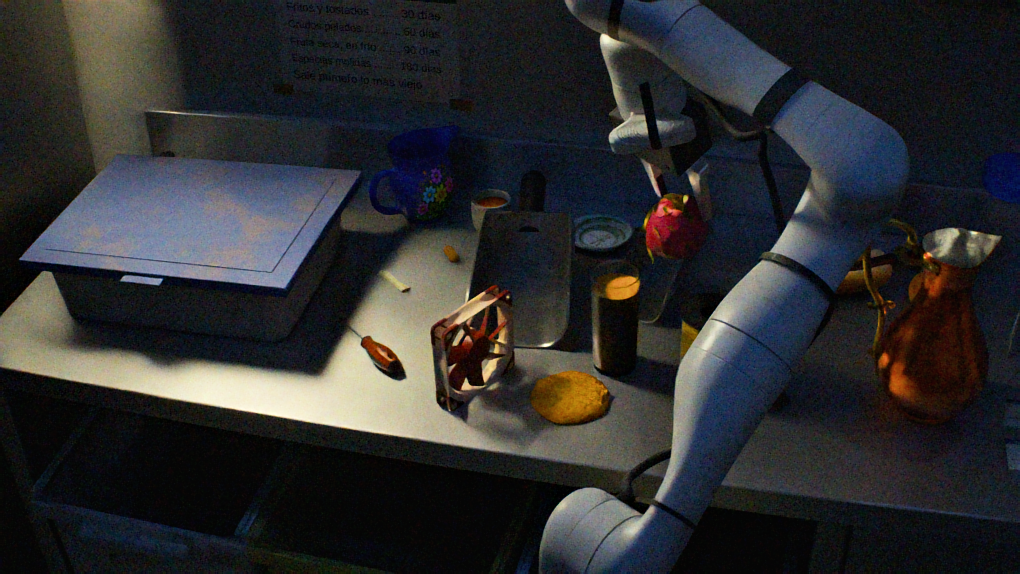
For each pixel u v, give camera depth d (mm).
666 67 1338
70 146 2100
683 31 1215
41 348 1723
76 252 1708
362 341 1686
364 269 1861
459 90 1977
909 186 1848
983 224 1849
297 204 1789
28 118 1967
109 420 2019
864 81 1799
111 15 2061
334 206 1784
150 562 1836
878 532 1479
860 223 1185
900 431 1529
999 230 1847
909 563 1474
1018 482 1442
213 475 2153
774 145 1895
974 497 1427
